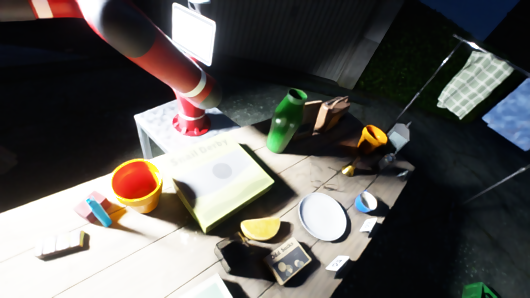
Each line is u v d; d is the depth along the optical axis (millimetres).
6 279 385
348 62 3478
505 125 1552
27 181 1152
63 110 1617
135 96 2008
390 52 3300
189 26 719
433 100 4226
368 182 986
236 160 765
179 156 702
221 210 615
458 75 1694
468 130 4683
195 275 523
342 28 3059
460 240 1914
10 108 1463
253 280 557
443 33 3075
